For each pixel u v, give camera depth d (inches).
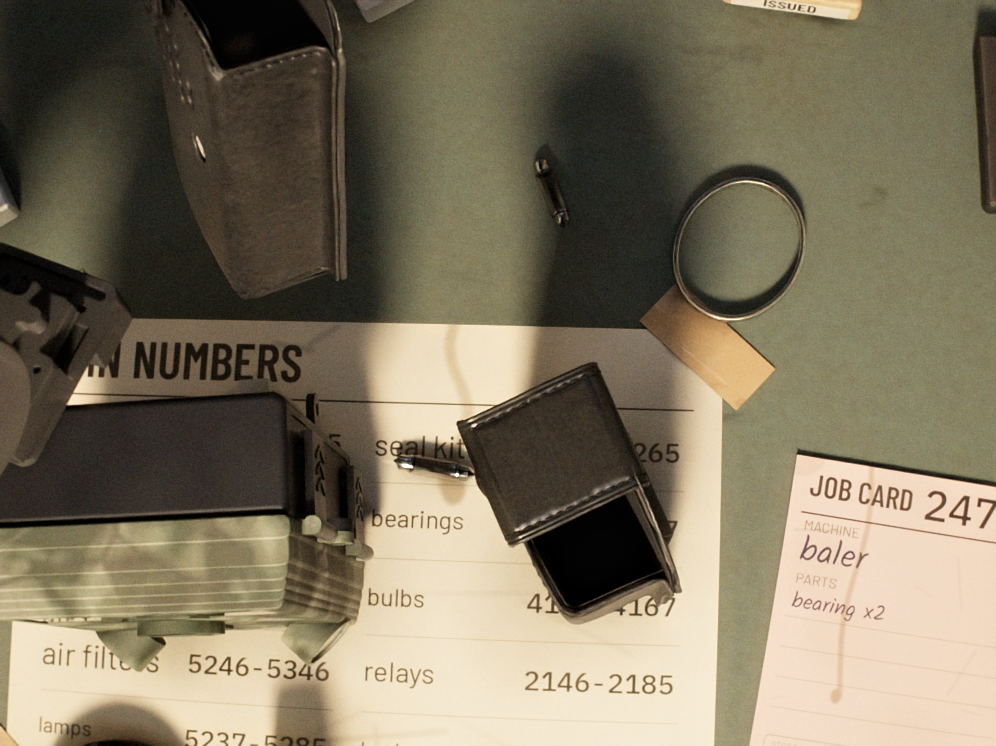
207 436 18.96
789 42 25.58
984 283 24.58
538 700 23.75
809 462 24.12
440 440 24.63
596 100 25.58
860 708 23.40
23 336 16.81
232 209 18.34
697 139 25.34
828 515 23.97
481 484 18.87
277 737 23.89
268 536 18.60
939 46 25.41
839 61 25.46
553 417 18.74
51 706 24.19
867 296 24.66
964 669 23.40
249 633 24.23
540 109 25.61
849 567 23.81
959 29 25.45
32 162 26.04
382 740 23.78
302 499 19.81
